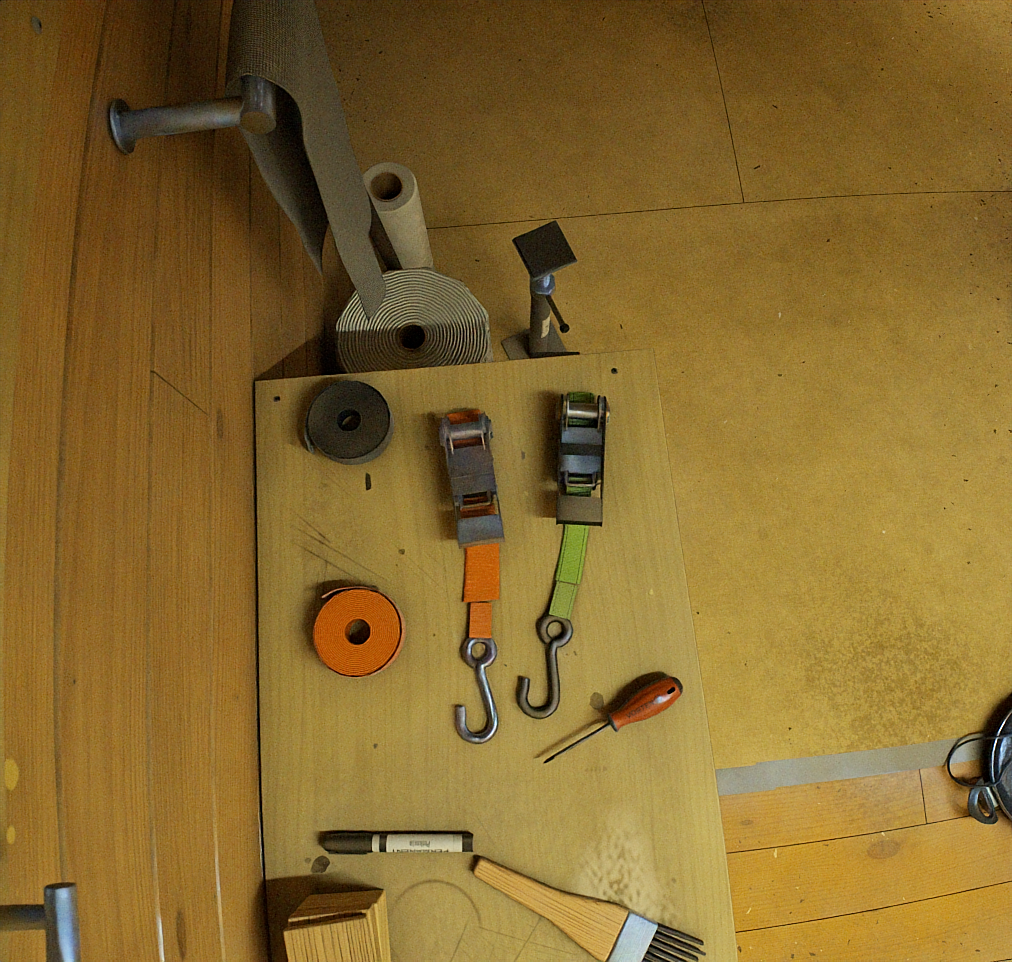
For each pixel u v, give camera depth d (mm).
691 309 1702
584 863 707
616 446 798
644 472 792
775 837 1453
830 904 1423
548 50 1857
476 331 1150
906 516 1597
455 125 1806
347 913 635
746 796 1470
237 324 783
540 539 775
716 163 1786
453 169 1779
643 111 1818
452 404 808
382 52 1854
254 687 737
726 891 701
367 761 726
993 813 1402
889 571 1571
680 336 1687
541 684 743
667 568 769
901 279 1721
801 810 1464
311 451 783
